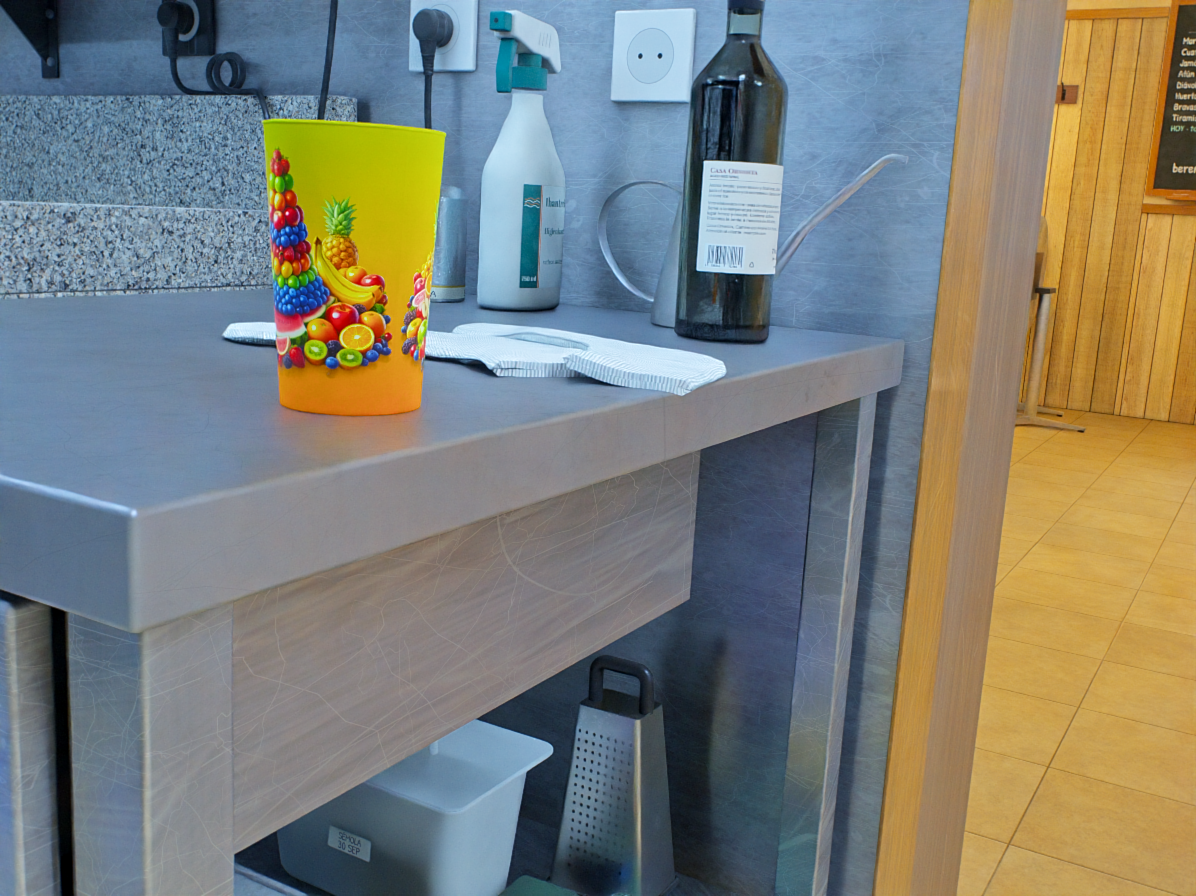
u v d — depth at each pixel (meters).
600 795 1.138
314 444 0.466
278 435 0.479
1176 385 6.421
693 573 1.187
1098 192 6.487
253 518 0.400
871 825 1.127
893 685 1.097
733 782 1.197
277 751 0.517
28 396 0.533
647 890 1.138
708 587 1.181
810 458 1.108
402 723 0.592
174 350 0.708
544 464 0.554
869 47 1.029
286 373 0.535
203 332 0.803
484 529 0.630
